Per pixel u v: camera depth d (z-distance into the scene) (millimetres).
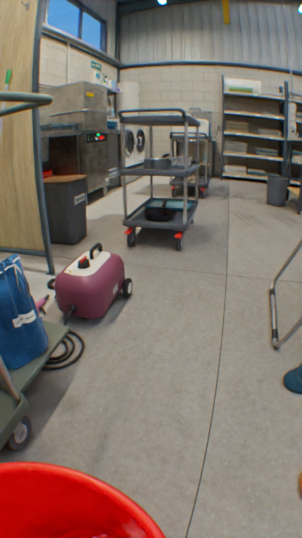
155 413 801
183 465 623
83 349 1064
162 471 607
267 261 1799
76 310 1158
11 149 1363
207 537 403
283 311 1280
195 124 1868
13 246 1650
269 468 576
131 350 1077
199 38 4330
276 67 4101
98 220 2644
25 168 1394
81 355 1043
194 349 1077
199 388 892
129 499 259
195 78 4750
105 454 655
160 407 823
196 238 2182
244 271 1674
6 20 988
